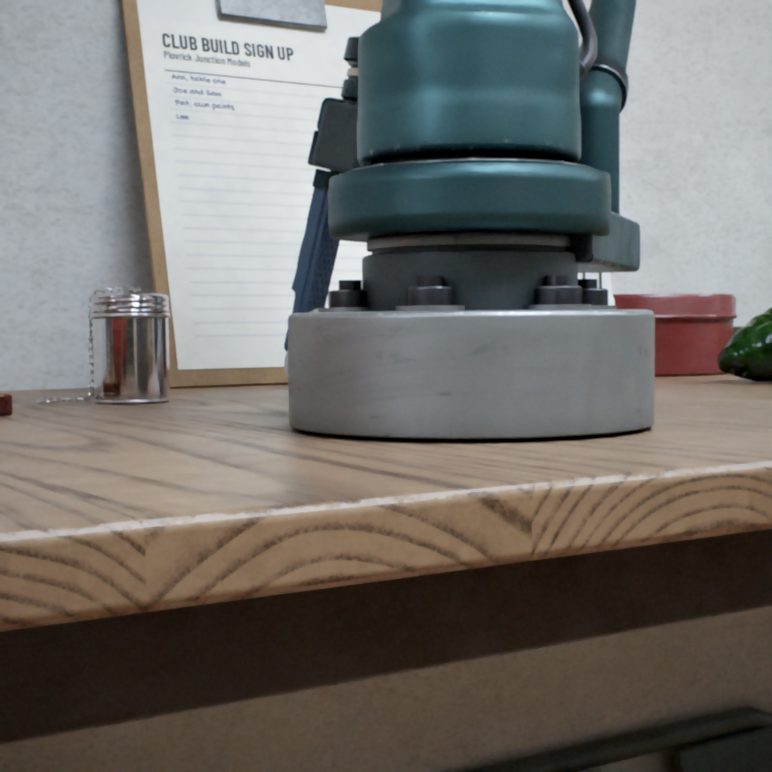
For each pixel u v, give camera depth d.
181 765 0.973
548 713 1.159
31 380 0.901
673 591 0.452
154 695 0.351
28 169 0.893
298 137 0.963
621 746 1.180
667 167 1.207
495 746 1.129
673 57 1.205
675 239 1.216
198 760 0.980
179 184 0.905
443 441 0.476
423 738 1.089
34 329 0.900
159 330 0.718
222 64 0.941
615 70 0.631
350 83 0.718
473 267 0.492
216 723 0.987
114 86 0.923
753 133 1.265
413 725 1.083
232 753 0.995
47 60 0.897
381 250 0.517
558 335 0.468
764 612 1.302
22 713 0.333
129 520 0.295
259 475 0.376
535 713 1.151
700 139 1.227
